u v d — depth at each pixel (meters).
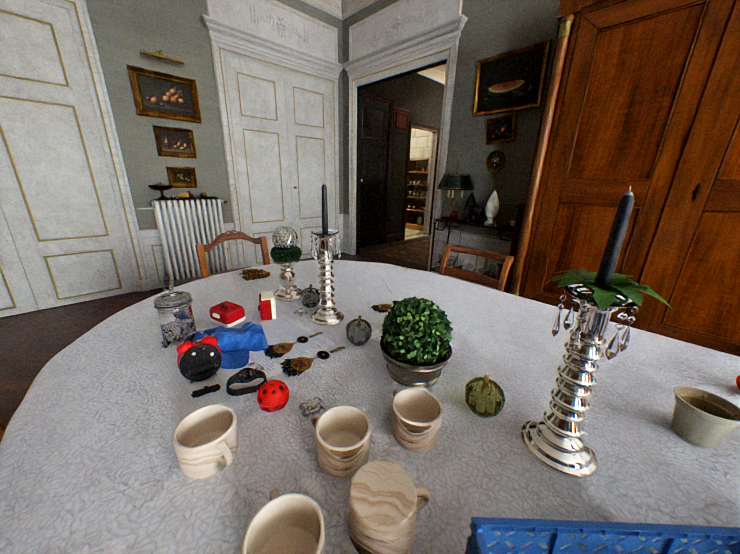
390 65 3.657
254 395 0.690
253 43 3.376
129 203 2.968
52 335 2.327
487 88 2.902
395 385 0.732
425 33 3.182
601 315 0.462
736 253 1.624
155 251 3.235
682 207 1.722
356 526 0.396
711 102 1.577
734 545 0.339
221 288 1.341
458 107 3.170
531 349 0.901
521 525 0.328
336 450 0.479
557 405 0.537
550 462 0.528
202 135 3.285
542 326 1.044
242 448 0.556
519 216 2.443
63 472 0.505
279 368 0.787
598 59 1.874
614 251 0.442
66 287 2.826
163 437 0.576
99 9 2.561
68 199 2.697
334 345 0.901
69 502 0.460
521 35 2.639
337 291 1.331
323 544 0.361
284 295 1.215
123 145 2.860
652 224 1.834
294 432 0.592
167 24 2.878
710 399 0.607
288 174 4.093
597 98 1.912
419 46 3.313
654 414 0.660
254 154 3.719
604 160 1.946
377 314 1.112
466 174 2.988
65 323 2.514
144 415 0.628
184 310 0.866
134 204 3.021
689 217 1.710
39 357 2.050
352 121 4.316
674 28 1.635
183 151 3.189
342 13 4.043
